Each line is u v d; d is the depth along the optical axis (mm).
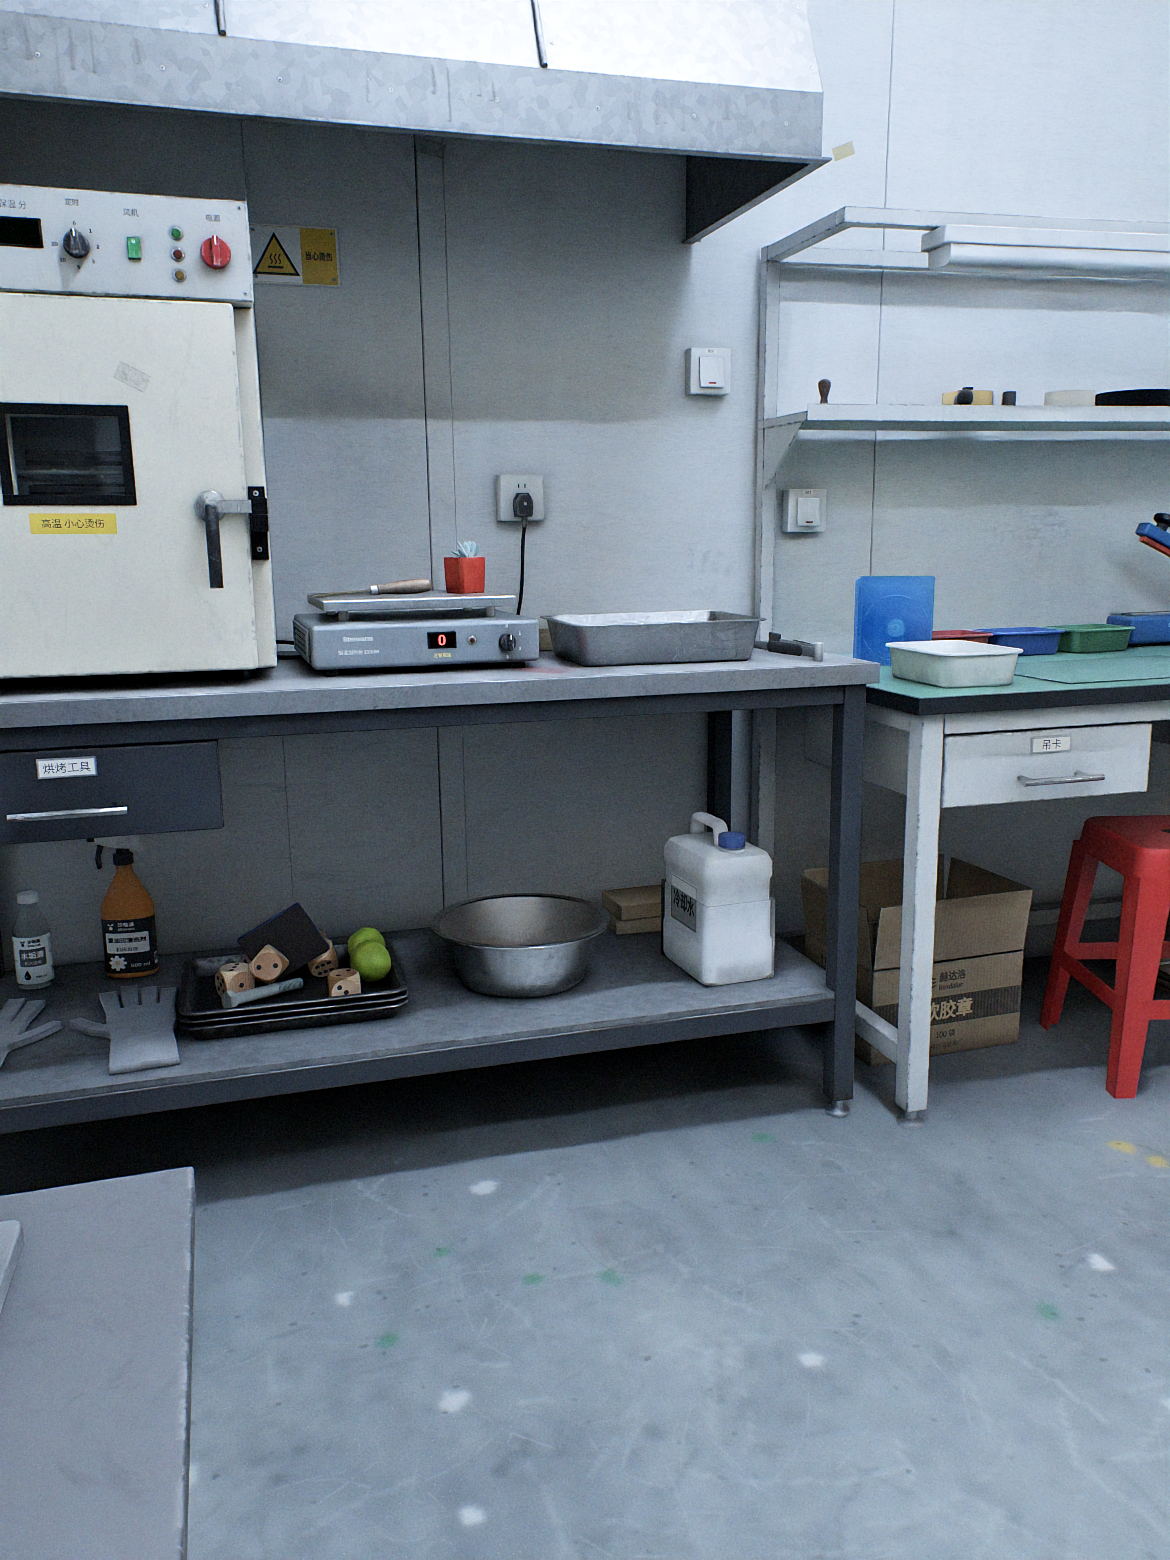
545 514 2462
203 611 1790
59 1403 533
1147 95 2657
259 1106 2271
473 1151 2094
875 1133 2141
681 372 2486
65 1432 516
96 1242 651
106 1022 2034
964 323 2638
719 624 2050
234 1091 1883
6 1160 2096
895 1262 1770
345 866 2483
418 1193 1966
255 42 1670
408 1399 1506
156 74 1644
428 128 1737
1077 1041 2513
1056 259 2249
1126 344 2756
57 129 2110
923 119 2529
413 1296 1705
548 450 2440
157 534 1754
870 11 2458
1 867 2302
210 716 1753
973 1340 1603
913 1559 1273
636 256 2418
